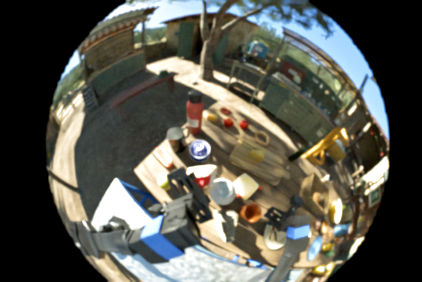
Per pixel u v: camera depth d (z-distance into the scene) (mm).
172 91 2042
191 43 3490
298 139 1995
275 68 4751
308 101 1379
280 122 2154
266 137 695
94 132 1151
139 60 2406
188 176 213
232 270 283
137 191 636
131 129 1383
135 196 930
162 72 1479
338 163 2048
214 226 380
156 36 12594
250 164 553
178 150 508
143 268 181
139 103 1730
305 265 196
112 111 1509
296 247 126
